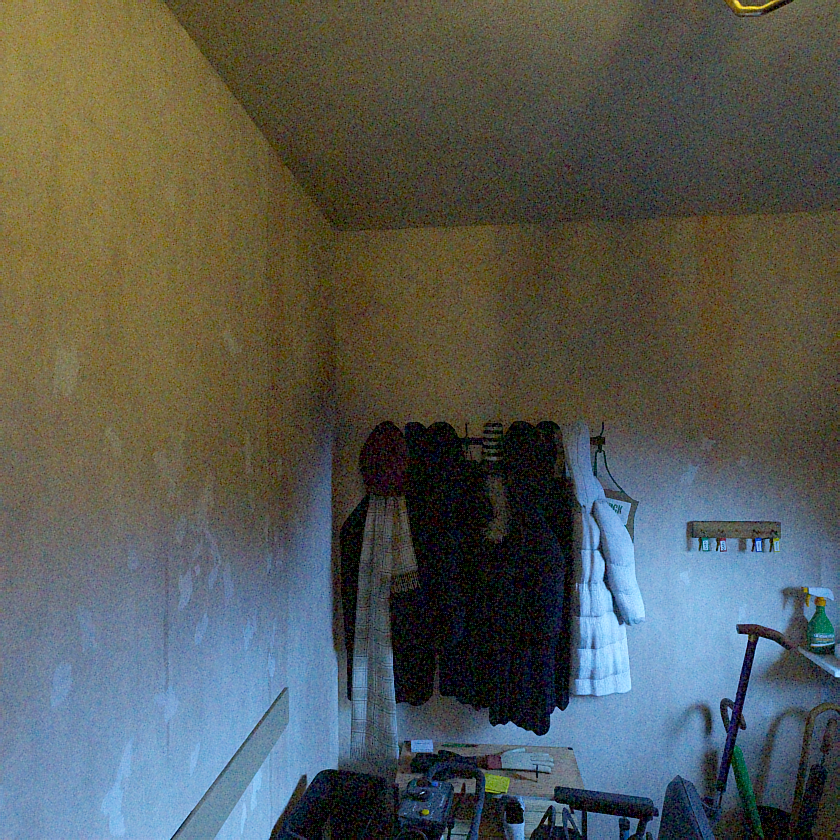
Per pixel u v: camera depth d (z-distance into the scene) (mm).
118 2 864
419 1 992
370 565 2094
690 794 1429
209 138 1154
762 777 2006
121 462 864
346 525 2106
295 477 1675
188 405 1064
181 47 1047
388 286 2139
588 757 2065
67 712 748
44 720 709
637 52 1132
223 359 1210
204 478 1123
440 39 1090
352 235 2152
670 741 2037
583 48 1119
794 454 1996
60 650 737
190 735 1063
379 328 2142
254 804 1359
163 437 979
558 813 1991
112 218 847
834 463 1983
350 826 1703
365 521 2089
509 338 2094
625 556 1906
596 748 2063
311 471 1834
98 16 819
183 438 1045
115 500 849
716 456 2022
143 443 921
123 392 870
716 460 2022
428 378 2124
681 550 2034
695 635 2029
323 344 1985
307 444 1794
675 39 1095
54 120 732
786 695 1998
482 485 1978
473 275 2107
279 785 1527
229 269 1242
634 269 2050
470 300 2108
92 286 802
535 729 1944
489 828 1911
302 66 1169
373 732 2071
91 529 797
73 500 762
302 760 1723
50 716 719
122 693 863
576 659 1947
